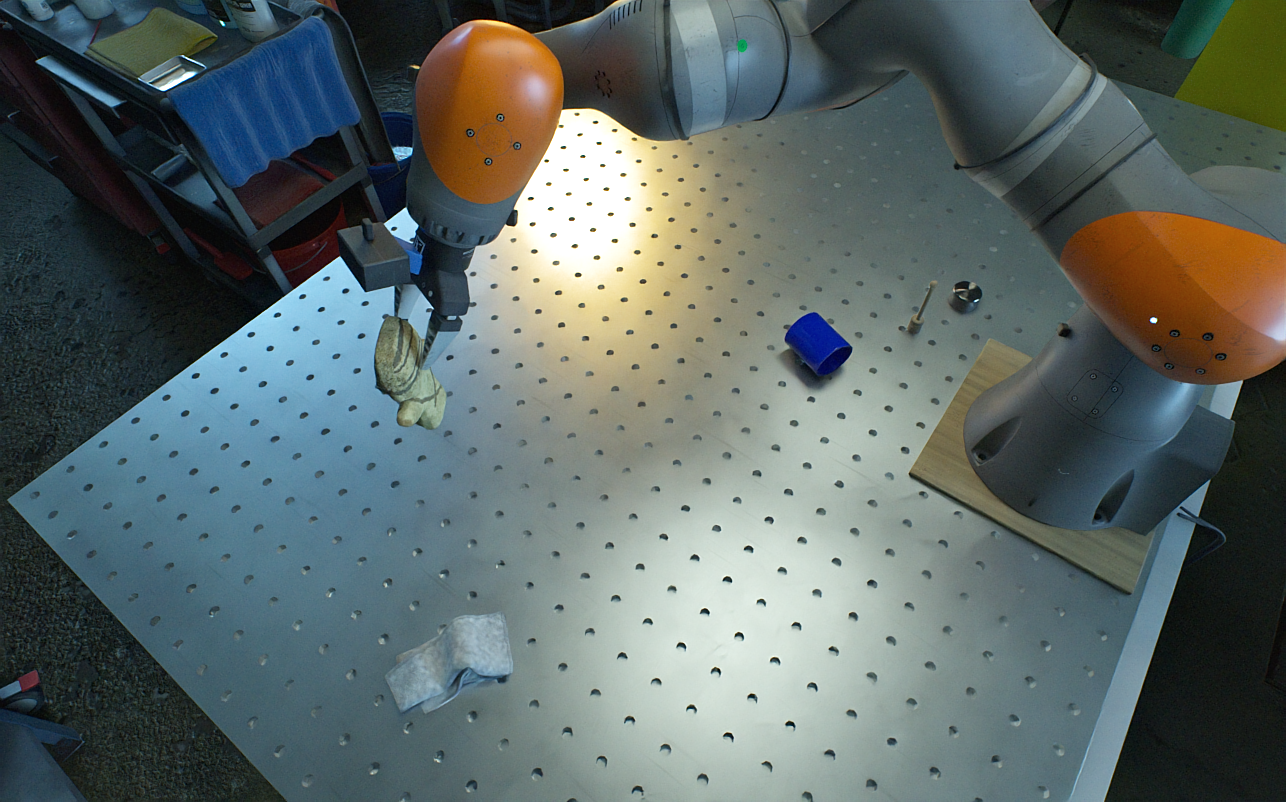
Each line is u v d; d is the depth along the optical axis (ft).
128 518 3.199
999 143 2.191
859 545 3.049
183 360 6.934
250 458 3.365
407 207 2.285
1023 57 2.075
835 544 3.054
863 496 3.181
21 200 8.380
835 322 3.767
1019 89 2.101
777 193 4.371
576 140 4.721
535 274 4.019
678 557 3.036
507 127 2.039
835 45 2.267
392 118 7.801
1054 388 2.765
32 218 8.190
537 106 2.037
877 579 2.962
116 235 7.994
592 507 3.180
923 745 2.601
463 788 2.554
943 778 2.538
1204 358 2.076
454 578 3.004
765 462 3.292
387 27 10.469
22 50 5.825
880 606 2.897
